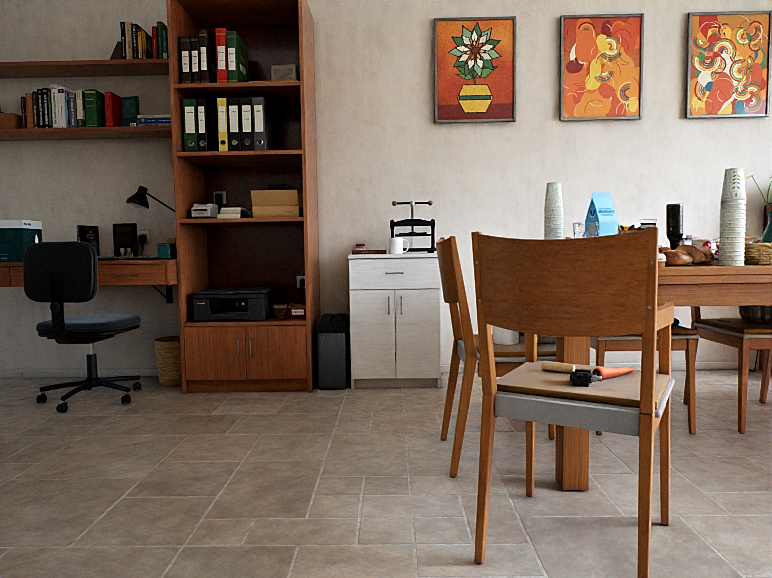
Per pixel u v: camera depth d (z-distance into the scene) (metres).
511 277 1.433
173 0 3.299
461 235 3.814
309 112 3.474
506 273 1.440
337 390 3.442
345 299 3.857
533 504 1.895
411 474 2.159
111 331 3.157
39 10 3.753
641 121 3.741
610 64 3.686
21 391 3.539
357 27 3.728
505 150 3.769
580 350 1.951
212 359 3.394
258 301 3.399
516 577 1.482
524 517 1.805
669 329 1.669
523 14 3.705
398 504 1.910
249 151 3.306
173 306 3.879
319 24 3.730
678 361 3.850
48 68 3.593
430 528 1.744
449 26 3.684
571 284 1.353
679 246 2.077
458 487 2.037
